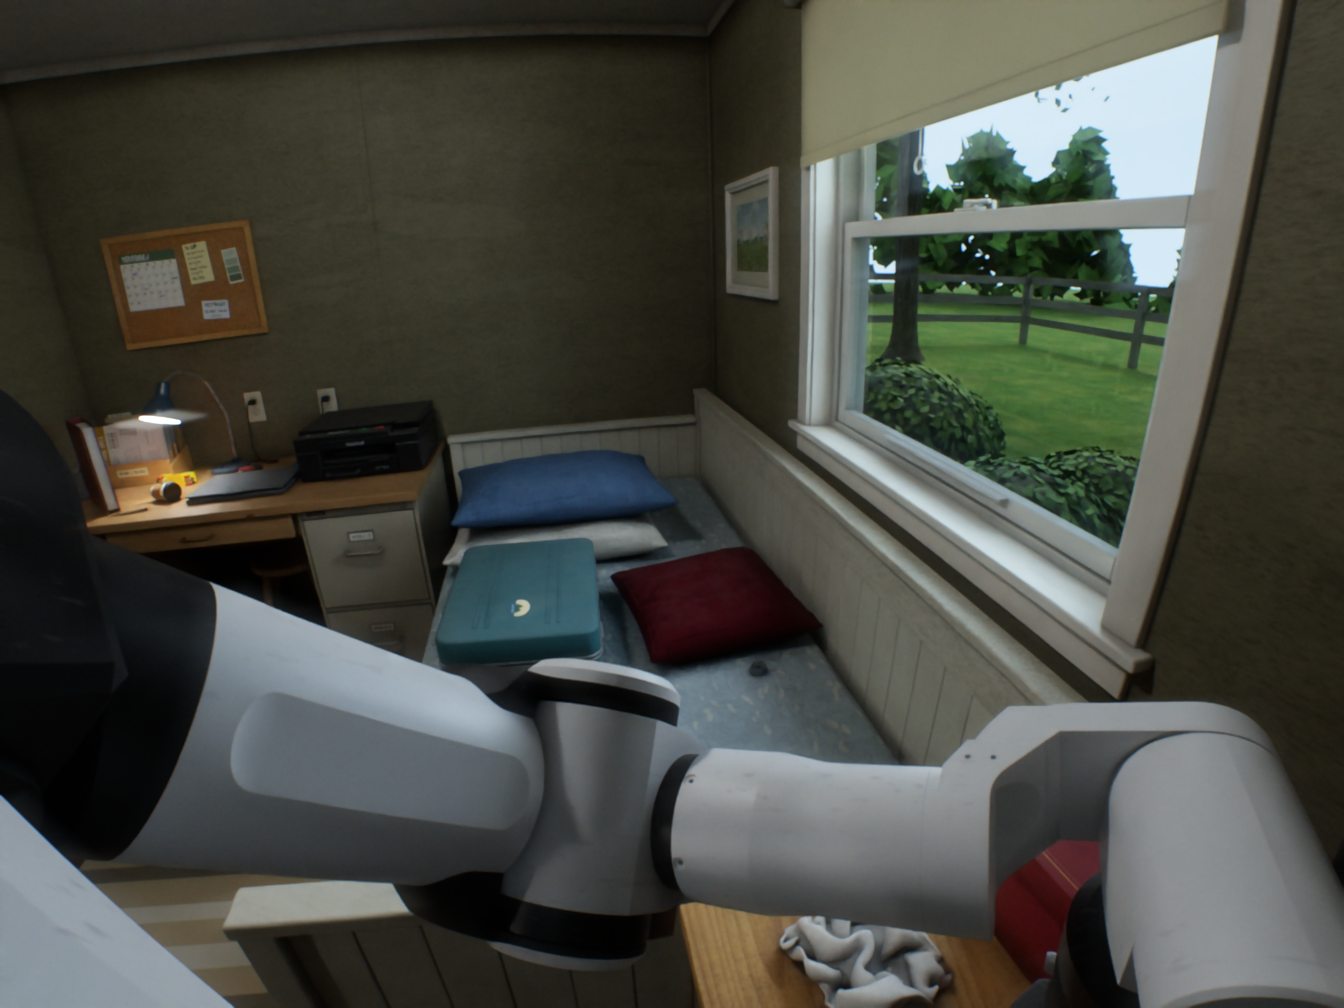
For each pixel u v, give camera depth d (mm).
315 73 1850
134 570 159
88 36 1539
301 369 2206
